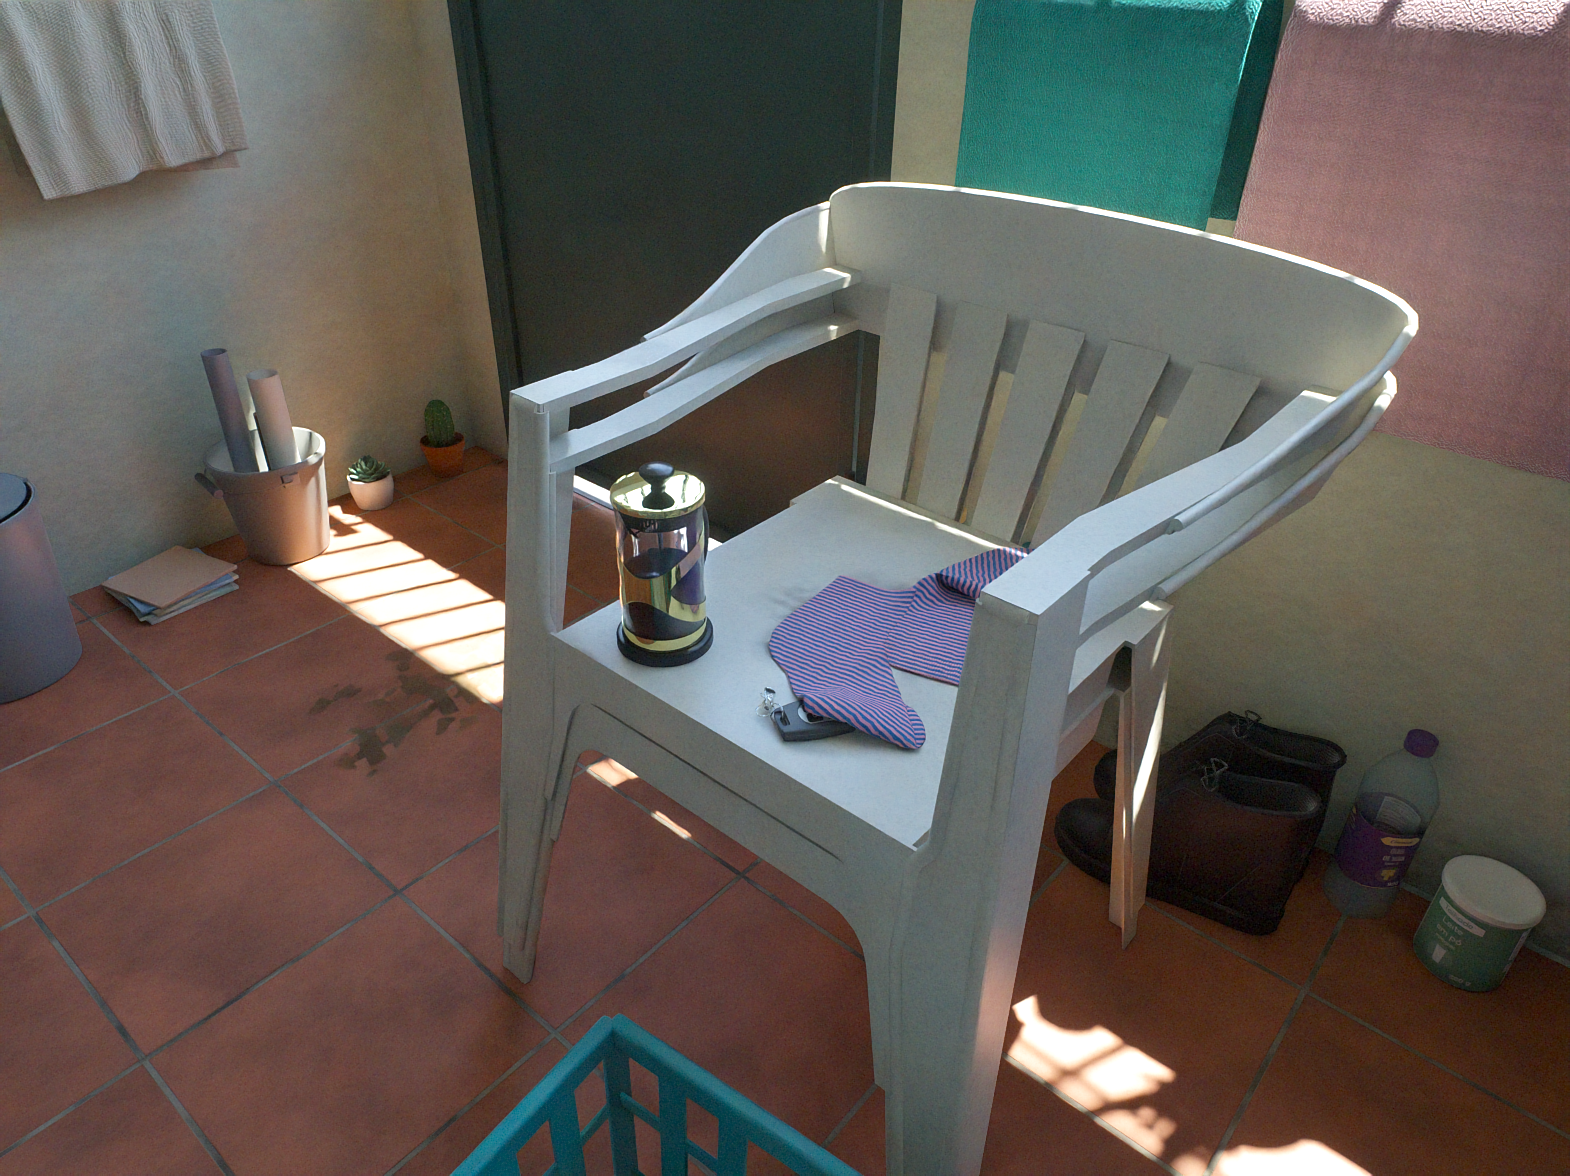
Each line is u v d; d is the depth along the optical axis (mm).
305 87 1875
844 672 928
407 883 1355
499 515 2155
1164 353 1026
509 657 1029
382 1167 1057
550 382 923
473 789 1498
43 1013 1194
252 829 1428
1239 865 1274
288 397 2051
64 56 1536
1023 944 1294
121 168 1628
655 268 1833
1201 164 1086
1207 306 989
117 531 1904
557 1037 1178
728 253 1711
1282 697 1382
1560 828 1226
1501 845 1277
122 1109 1103
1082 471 1080
